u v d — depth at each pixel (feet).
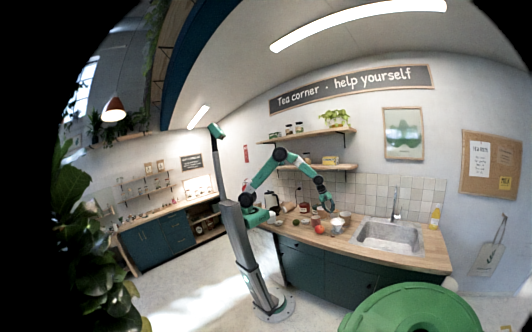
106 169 3.239
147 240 4.777
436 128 2.571
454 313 0.969
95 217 2.568
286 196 6.221
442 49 1.470
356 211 4.576
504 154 1.379
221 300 4.226
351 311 3.781
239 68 3.160
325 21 1.549
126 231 3.737
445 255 2.008
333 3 1.104
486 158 1.817
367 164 3.998
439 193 2.931
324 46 2.586
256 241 5.010
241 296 4.565
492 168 1.743
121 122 3.227
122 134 3.581
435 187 2.970
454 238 2.826
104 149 2.893
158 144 6.124
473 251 2.406
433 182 2.979
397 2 0.684
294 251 4.079
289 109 4.911
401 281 2.392
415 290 1.702
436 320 1.016
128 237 3.810
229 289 4.844
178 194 7.787
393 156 3.440
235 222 2.744
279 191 6.387
